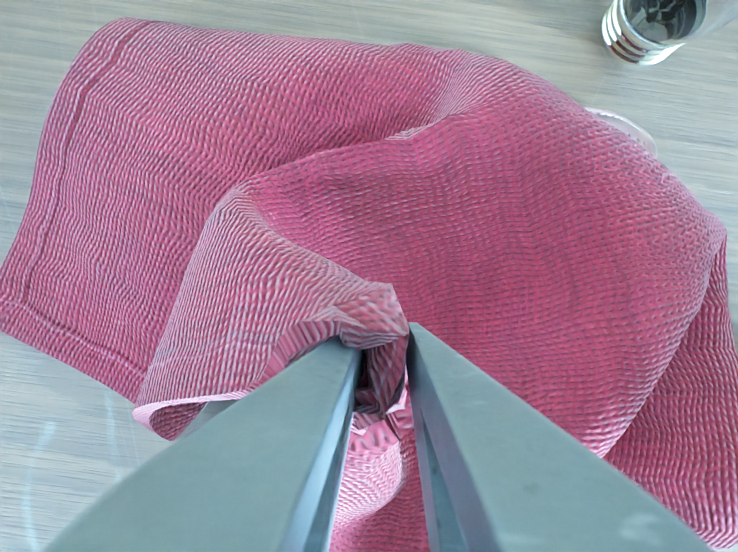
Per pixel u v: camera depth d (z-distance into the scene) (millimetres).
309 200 147
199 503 53
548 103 141
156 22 172
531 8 196
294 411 72
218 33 168
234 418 69
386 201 147
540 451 64
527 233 145
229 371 108
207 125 154
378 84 159
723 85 195
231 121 154
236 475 58
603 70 195
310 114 156
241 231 127
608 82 194
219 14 193
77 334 178
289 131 156
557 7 196
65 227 174
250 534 50
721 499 141
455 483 68
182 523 51
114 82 161
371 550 139
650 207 141
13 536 178
